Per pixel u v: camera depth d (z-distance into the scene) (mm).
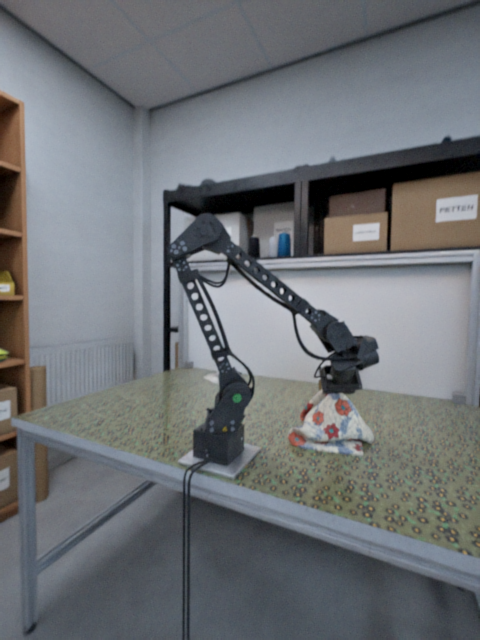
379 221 1514
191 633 1037
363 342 756
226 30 1809
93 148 2241
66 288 2092
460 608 1134
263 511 639
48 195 1964
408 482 664
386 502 596
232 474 668
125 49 1956
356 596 1175
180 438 859
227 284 1653
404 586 1219
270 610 1117
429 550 496
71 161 2094
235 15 1713
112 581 1223
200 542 1427
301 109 2057
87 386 2150
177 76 2187
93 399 1182
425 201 1426
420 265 1264
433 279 1246
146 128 2567
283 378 1537
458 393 1203
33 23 1780
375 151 1874
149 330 2678
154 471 740
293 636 1032
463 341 1211
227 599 1156
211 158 2368
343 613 1110
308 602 1149
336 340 748
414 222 1449
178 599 1154
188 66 2092
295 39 1865
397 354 1313
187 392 1288
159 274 2630
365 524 537
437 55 1720
